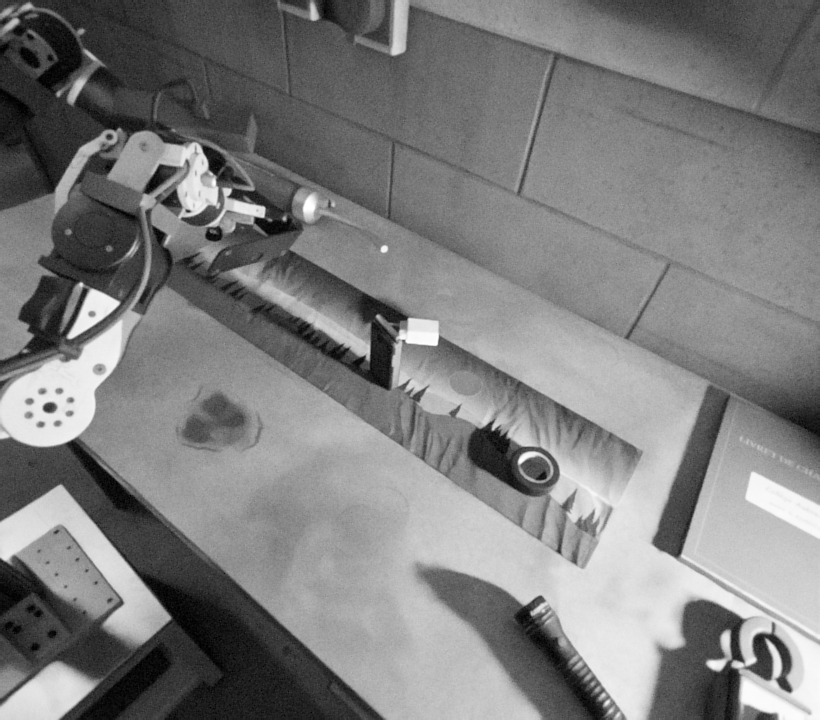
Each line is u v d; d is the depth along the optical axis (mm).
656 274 739
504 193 811
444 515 591
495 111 741
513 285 890
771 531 603
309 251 898
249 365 712
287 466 613
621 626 528
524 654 501
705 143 610
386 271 881
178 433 629
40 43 502
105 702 930
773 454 680
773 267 643
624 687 490
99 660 783
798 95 537
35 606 778
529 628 491
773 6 511
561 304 869
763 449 684
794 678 488
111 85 544
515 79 698
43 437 376
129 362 695
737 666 492
